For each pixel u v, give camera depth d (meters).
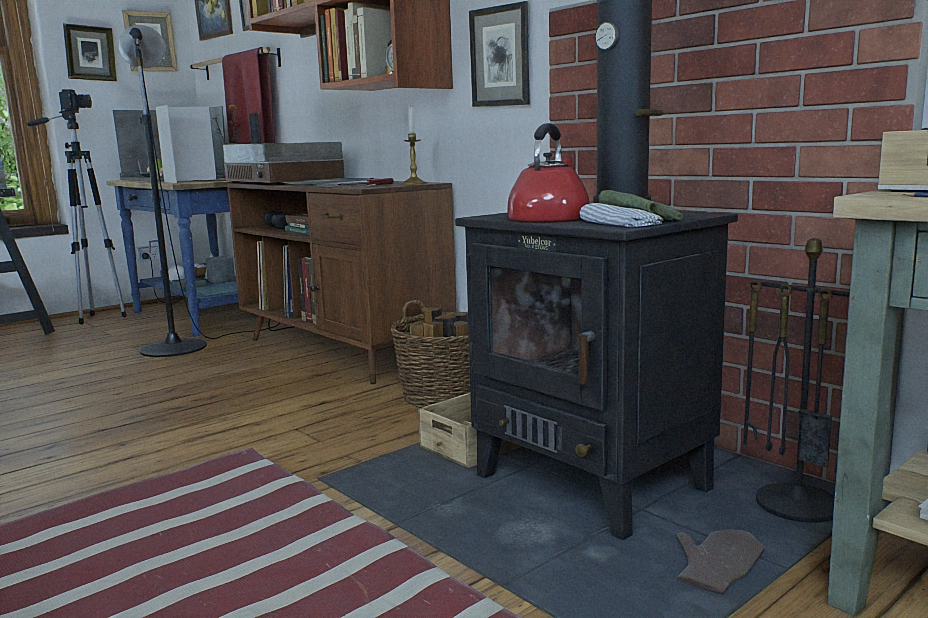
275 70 3.896
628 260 1.589
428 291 2.976
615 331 1.630
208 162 3.878
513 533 1.774
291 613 1.496
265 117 3.944
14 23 4.092
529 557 1.670
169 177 3.742
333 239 2.912
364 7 2.940
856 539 1.422
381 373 3.065
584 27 2.343
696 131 2.117
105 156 4.352
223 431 2.491
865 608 1.473
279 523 1.855
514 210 1.800
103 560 1.714
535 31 2.569
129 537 1.813
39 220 4.289
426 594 1.541
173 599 1.557
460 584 1.566
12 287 4.138
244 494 2.016
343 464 2.199
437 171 3.071
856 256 1.339
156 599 1.560
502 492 1.981
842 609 1.466
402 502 1.943
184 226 3.637
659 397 1.730
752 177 2.023
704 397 1.860
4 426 2.601
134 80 4.398
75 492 2.079
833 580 1.469
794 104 1.907
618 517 1.724
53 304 4.281
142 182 3.840
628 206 1.694
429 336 2.607
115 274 4.185
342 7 3.124
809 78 1.869
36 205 4.270
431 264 2.967
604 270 1.605
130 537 1.813
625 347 1.625
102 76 4.269
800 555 1.649
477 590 1.565
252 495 2.009
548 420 1.800
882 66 1.751
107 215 4.401
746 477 2.027
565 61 2.418
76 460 2.295
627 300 1.606
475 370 1.968
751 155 2.010
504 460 2.179
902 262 1.295
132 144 4.263
